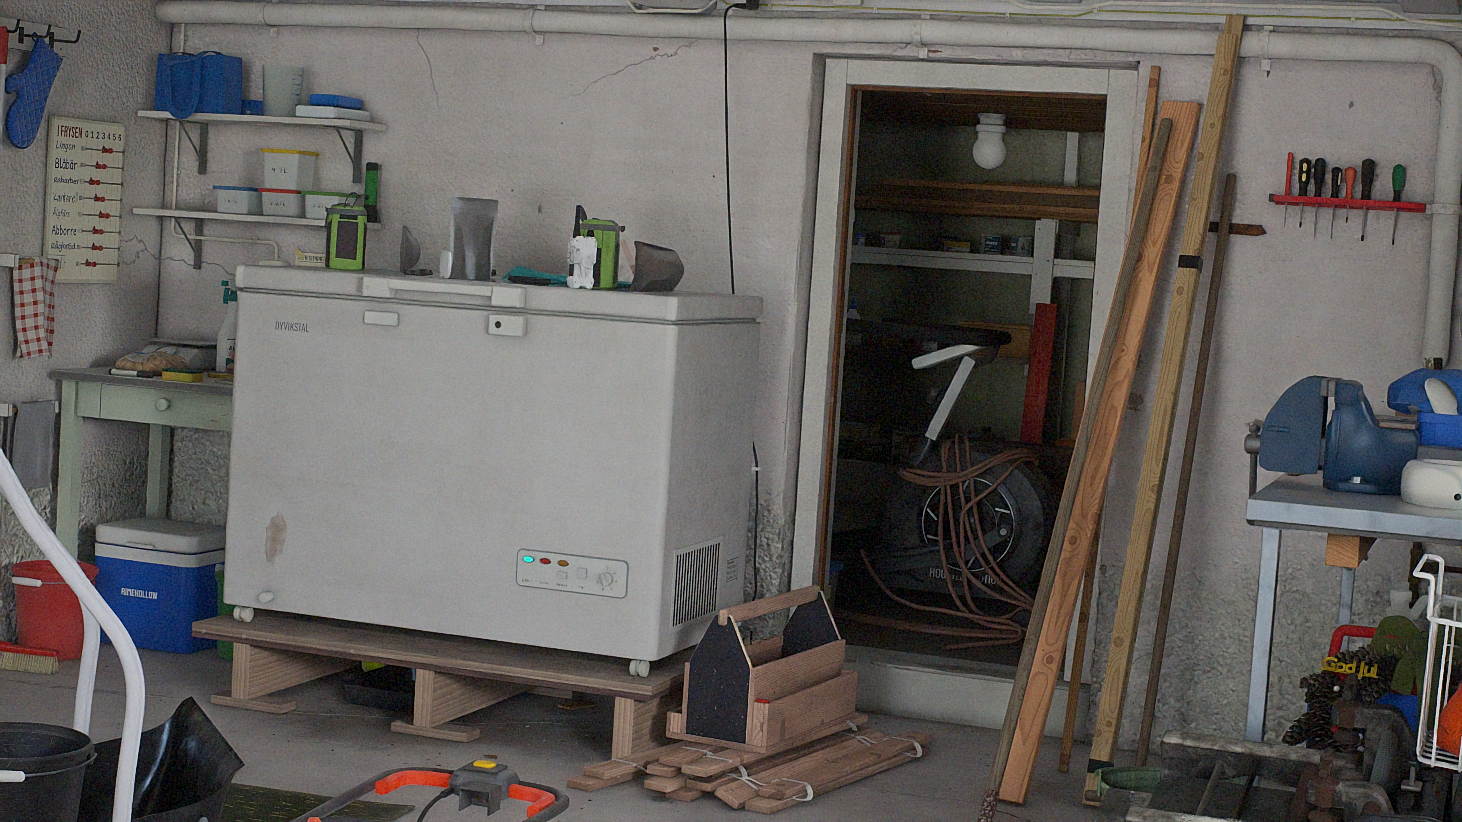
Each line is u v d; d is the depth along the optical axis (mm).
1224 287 5598
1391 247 5458
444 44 6313
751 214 6020
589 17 6070
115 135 6378
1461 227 5396
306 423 5506
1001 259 7977
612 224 5462
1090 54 5691
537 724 5595
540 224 6236
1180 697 5681
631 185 6136
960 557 6760
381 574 5452
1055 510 6820
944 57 5834
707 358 5377
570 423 5262
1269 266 5559
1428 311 5363
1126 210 5681
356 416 5457
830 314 6065
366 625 5693
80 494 6395
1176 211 5631
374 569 5458
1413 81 5421
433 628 5410
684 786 4975
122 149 6415
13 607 6152
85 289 6333
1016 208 7957
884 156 8525
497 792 3796
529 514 5309
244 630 5526
